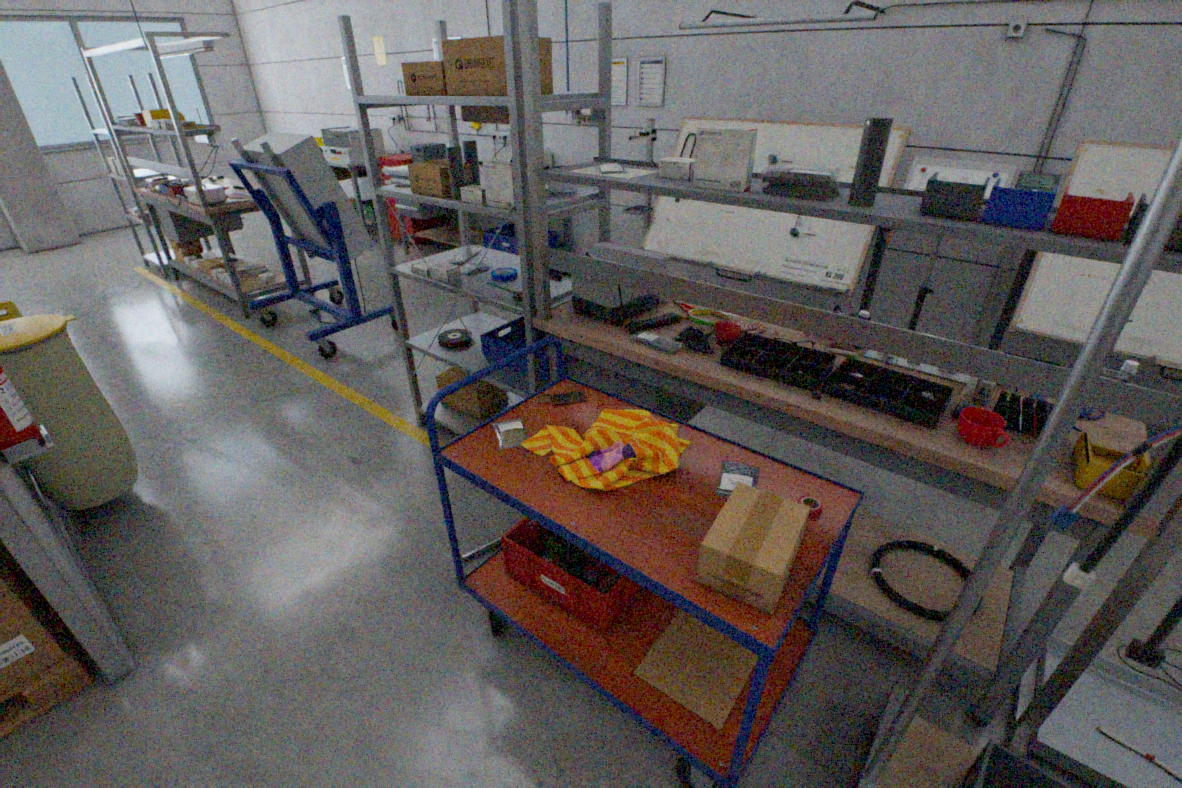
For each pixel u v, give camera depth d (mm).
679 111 4126
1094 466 1156
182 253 5037
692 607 1067
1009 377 1182
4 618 1502
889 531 2021
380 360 3728
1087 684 1647
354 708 1671
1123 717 1554
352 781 1492
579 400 1728
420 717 1648
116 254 6175
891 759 1380
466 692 1716
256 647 1853
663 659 1524
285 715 1651
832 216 1260
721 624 1033
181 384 3471
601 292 1960
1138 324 2452
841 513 1282
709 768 1275
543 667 1789
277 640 1877
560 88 4705
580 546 1232
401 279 5195
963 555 1912
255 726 1621
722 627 1035
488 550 2234
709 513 1289
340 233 3529
